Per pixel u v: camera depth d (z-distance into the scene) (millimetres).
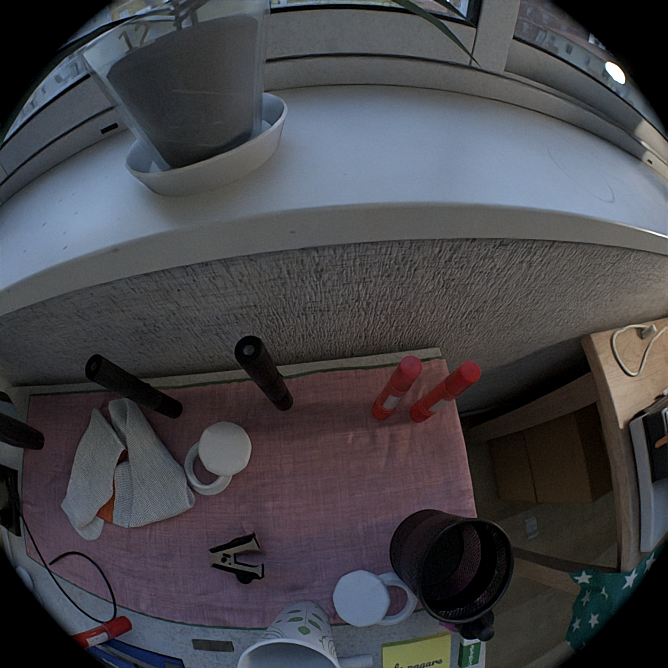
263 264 198
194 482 269
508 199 151
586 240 175
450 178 157
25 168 191
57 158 207
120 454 285
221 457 263
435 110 206
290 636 143
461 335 355
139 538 246
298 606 208
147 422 299
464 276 237
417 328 320
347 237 164
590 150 212
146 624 196
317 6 157
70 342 248
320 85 228
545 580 489
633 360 372
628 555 225
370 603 202
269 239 158
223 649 191
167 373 355
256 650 152
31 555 197
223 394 323
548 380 789
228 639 202
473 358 448
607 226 158
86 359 289
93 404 313
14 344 226
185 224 142
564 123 239
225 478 280
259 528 255
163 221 144
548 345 453
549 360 555
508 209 150
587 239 174
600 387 373
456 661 183
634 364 369
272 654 167
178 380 332
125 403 312
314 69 212
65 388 323
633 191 186
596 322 387
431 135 183
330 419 312
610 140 243
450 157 169
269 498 270
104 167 186
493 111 219
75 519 226
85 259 139
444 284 246
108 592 206
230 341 295
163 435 301
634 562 209
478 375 185
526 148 187
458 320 314
